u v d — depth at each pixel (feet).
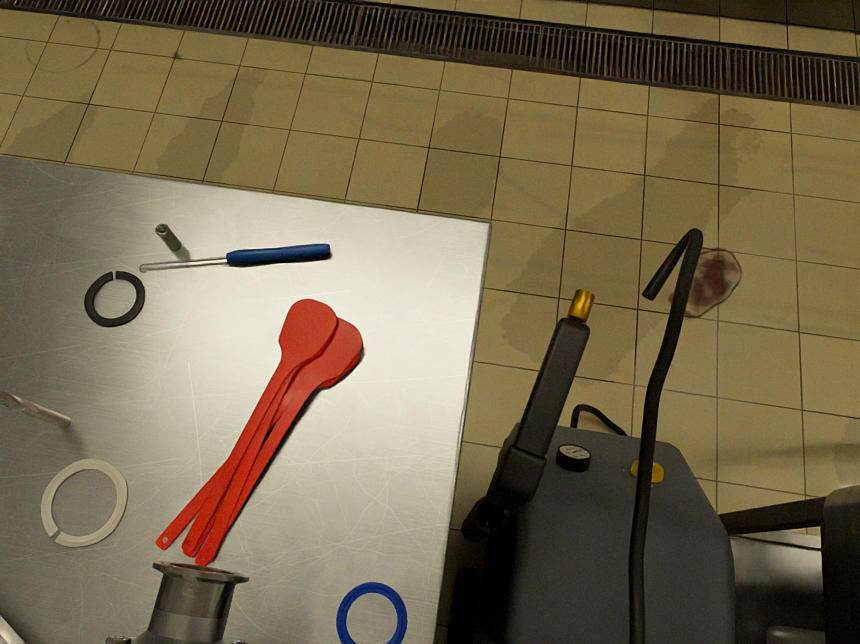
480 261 1.808
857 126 5.459
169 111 5.579
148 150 5.444
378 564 1.539
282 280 1.794
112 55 5.793
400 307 1.763
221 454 1.631
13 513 1.587
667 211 5.198
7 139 5.496
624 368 4.755
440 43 6.268
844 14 5.874
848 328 4.844
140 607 1.511
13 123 5.552
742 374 4.731
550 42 6.041
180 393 1.686
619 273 5.016
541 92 5.610
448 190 5.284
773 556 3.687
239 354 1.721
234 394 1.684
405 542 1.555
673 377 4.728
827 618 2.510
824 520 2.543
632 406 4.657
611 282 4.991
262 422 1.625
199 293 1.783
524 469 1.998
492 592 3.284
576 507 2.715
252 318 1.756
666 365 2.102
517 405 4.668
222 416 1.664
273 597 1.516
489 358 4.791
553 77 5.664
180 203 1.881
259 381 1.695
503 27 5.941
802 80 5.640
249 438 1.609
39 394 1.689
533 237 5.130
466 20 5.932
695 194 5.249
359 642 1.482
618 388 4.704
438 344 1.726
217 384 1.694
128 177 1.913
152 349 1.728
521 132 5.471
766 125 5.471
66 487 1.607
